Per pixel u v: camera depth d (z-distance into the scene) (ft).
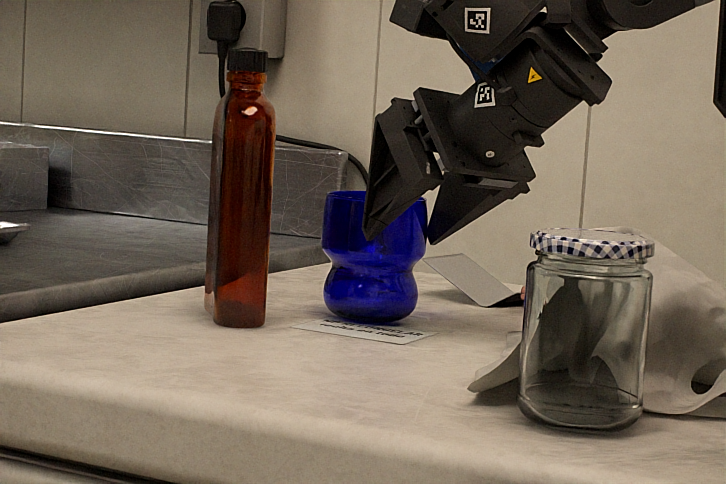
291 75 5.546
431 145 3.631
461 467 2.653
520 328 3.974
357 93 5.425
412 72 5.320
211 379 3.093
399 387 3.131
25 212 5.690
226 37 5.363
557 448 2.691
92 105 5.974
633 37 4.941
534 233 2.844
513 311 4.259
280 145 5.492
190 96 5.757
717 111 4.832
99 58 5.941
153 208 5.726
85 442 3.032
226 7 5.351
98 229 5.286
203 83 5.726
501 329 3.939
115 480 3.078
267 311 3.992
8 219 5.421
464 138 3.607
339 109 5.464
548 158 5.109
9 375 3.118
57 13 6.021
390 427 2.773
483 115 3.563
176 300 4.079
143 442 2.965
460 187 3.884
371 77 5.394
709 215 4.870
